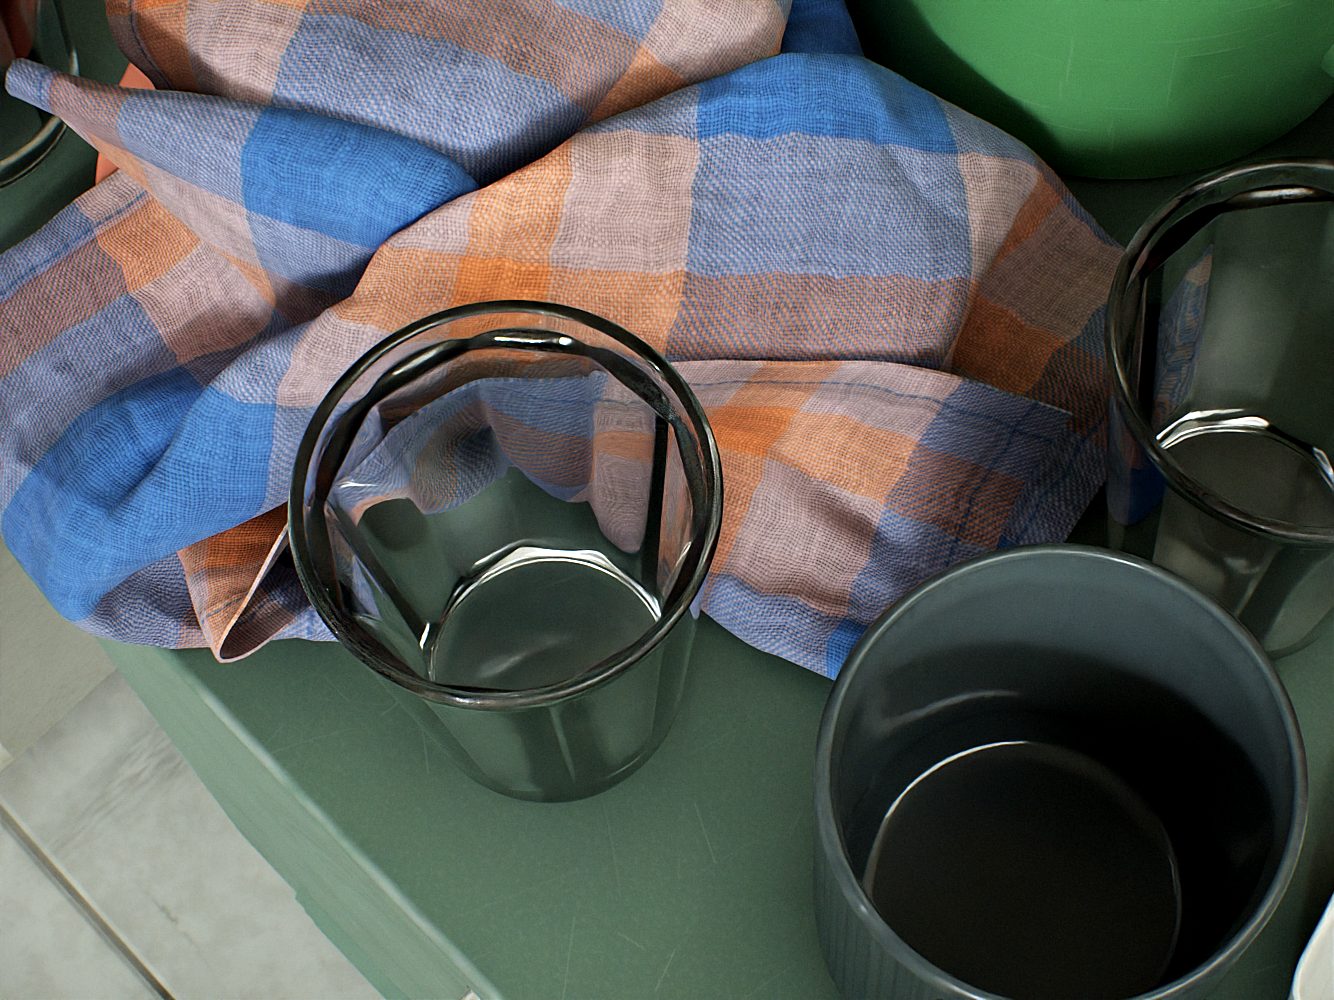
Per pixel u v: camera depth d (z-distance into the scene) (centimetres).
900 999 44.6
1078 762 52.0
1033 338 55.2
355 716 53.6
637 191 48.9
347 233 49.5
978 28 53.7
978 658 48.4
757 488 53.7
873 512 54.0
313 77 49.2
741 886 51.9
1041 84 54.4
